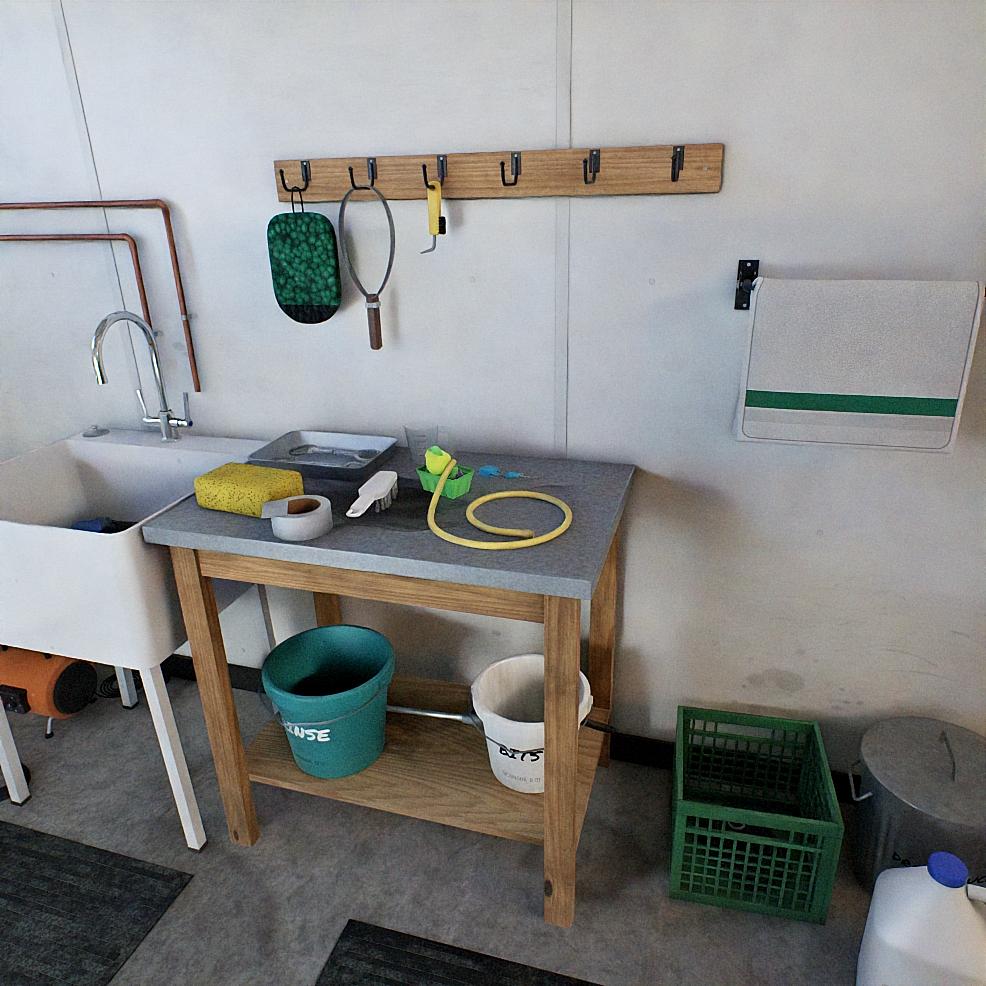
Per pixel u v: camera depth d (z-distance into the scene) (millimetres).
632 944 1599
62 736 2258
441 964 1563
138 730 2274
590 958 1572
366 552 1388
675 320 1630
